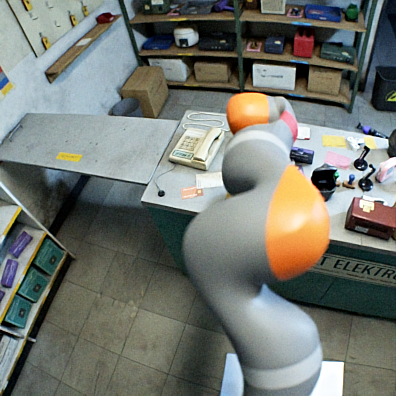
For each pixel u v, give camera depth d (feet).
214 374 5.206
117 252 6.999
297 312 1.411
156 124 4.782
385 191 3.457
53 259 6.317
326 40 8.057
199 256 1.378
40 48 5.625
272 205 1.266
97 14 7.067
